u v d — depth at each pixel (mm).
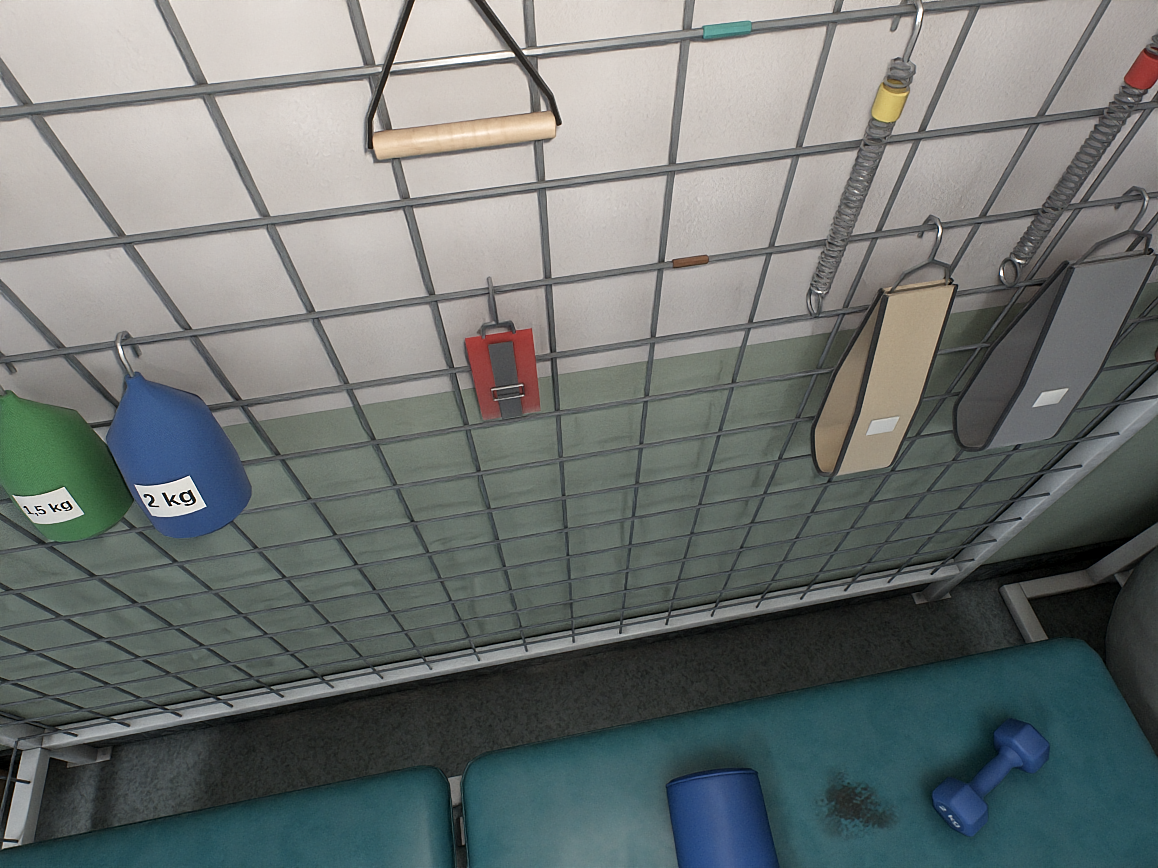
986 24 533
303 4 437
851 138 597
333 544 1024
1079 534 1655
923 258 741
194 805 1539
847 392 847
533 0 430
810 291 692
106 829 1103
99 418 713
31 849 1075
